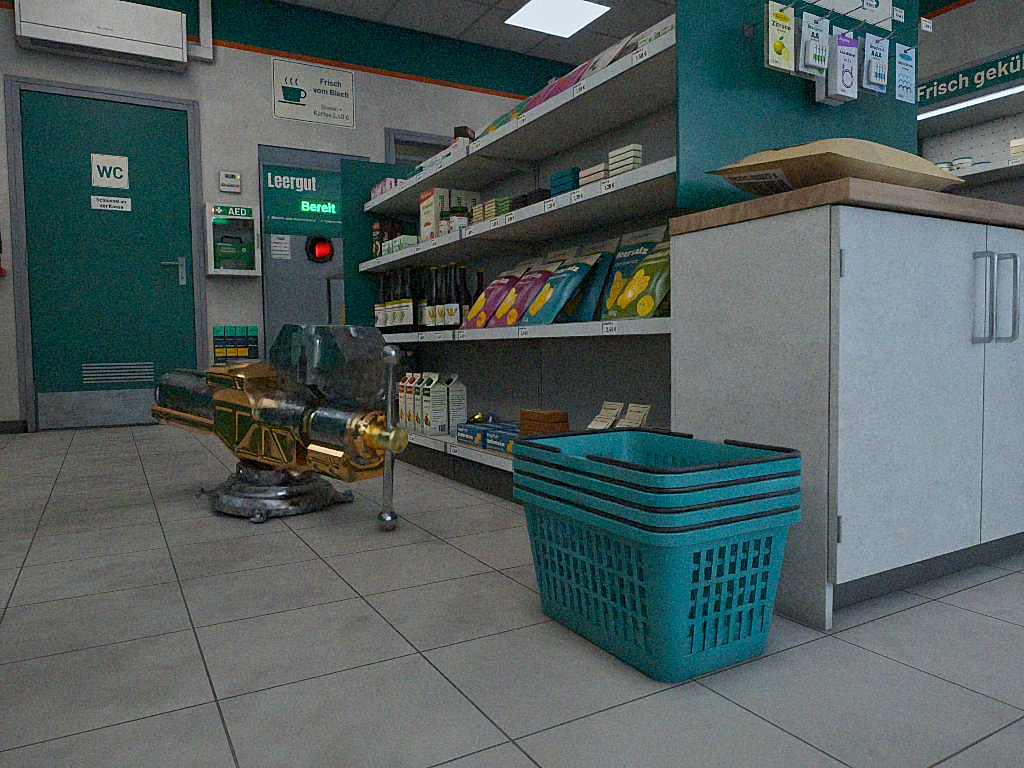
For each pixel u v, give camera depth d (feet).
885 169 4.189
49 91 14.171
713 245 4.533
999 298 4.574
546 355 8.861
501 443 7.470
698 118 4.934
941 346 4.267
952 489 4.389
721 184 5.066
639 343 7.311
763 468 3.388
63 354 14.503
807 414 3.974
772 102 5.291
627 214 7.042
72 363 14.587
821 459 3.907
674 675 3.338
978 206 4.286
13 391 14.105
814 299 3.904
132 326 15.103
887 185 3.833
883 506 4.042
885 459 4.033
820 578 3.943
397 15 17.119
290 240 16.591
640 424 6.115
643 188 5.870
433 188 9.341
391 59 17.685
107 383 14.915
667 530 3.145
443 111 18.431
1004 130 13.467
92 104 14.575
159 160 15.229
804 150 4.095
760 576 3.522
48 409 14.408
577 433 4.514
